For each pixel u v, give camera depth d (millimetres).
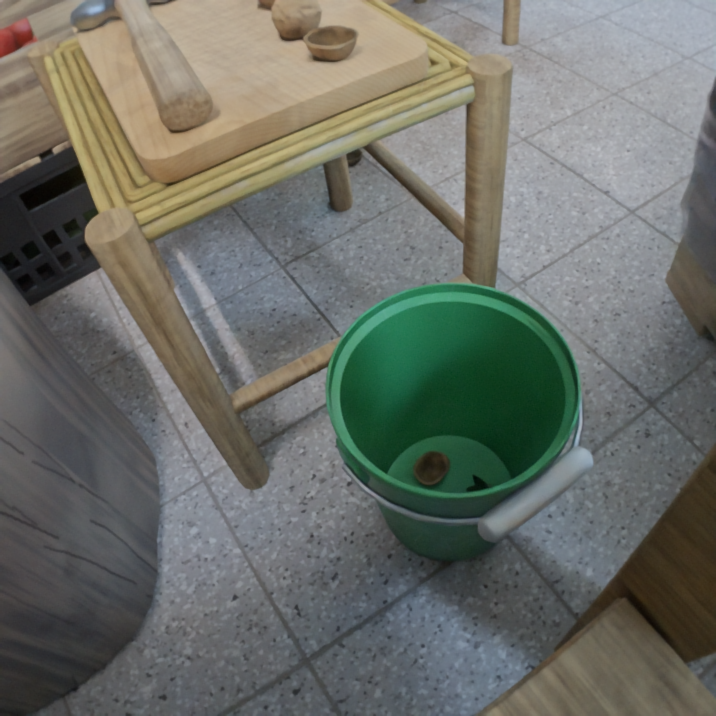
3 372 363
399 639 488
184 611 521
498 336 463
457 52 404
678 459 548
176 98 328
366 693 465
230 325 716
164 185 350
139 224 335
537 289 693
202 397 447
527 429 492
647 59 972
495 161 429
